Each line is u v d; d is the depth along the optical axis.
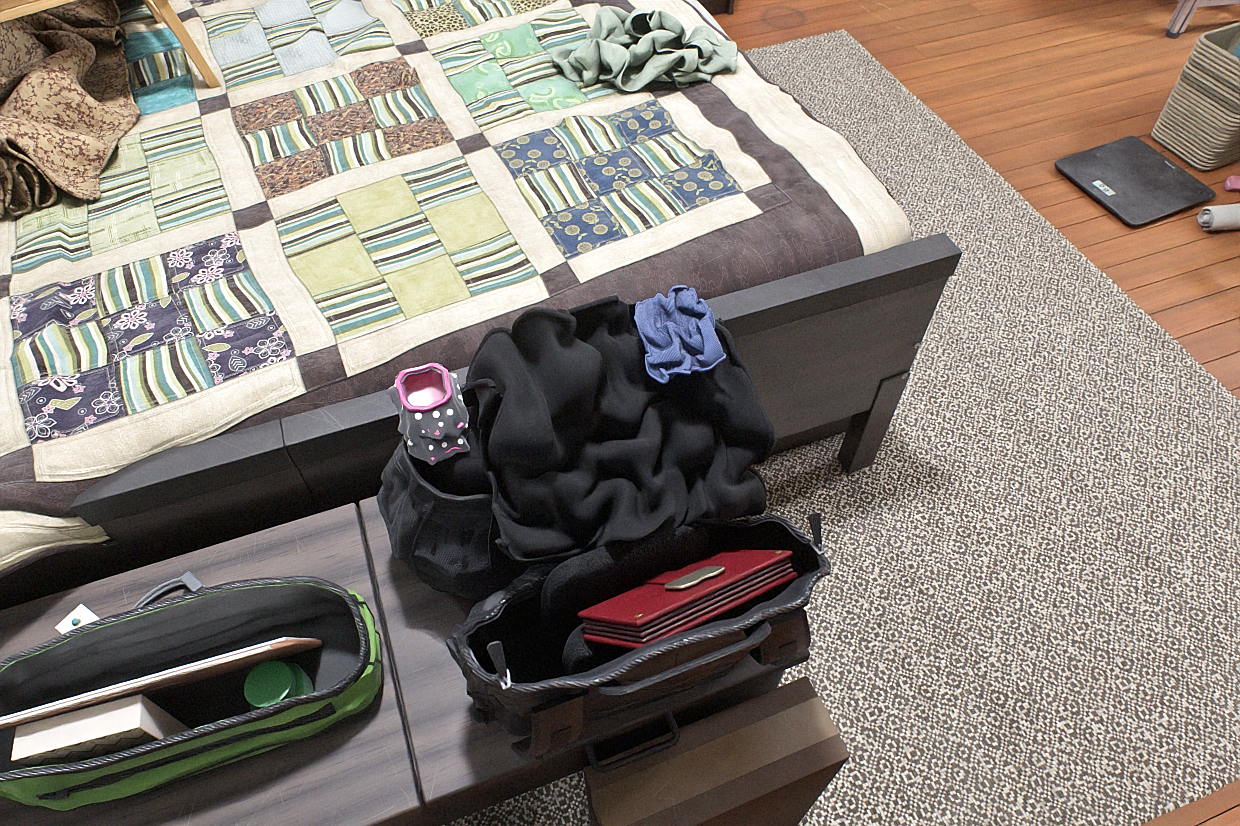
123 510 1.039
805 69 2.644
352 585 1.073
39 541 0.993
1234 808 1.329
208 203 1.303
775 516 0.870
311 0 1.698
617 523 0.814
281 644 0.875
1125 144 2.361
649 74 1.459
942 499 1.675
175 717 0.965
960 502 1.671
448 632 1.034
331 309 1.160
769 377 1.345
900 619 1.521
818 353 1.344
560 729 0.760
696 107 1.448
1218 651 1.481
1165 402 1.822
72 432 1.034
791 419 1.473
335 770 0.936
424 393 0.938
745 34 2.786
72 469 1.012
